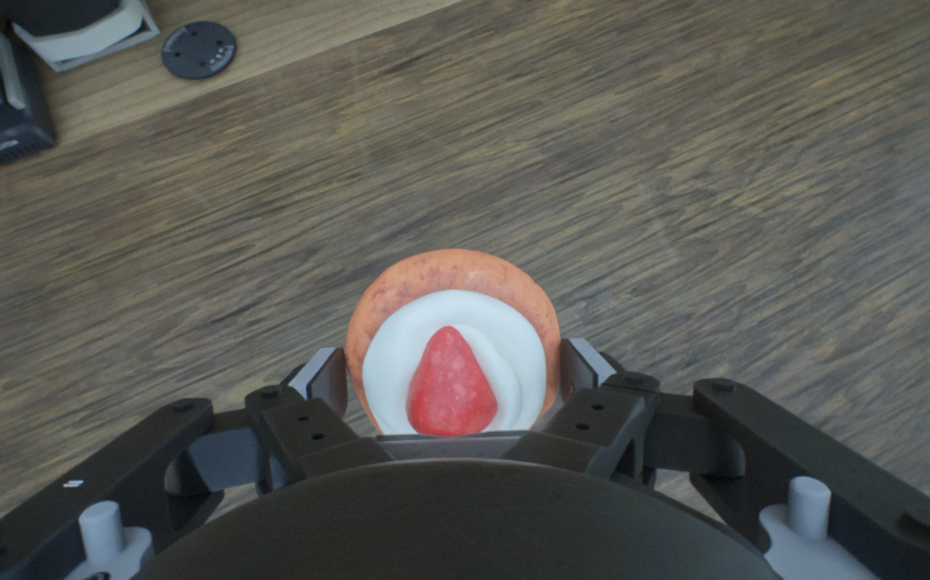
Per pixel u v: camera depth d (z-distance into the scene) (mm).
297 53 657
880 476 73
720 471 107
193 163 320
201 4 684
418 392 137
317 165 320
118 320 284
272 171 318
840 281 296
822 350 282
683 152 326
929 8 371
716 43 358
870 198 315
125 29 602
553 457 68
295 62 349
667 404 113
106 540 72
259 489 112
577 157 324
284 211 309
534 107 337
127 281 292
